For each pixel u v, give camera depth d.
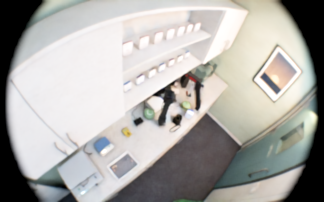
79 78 0.426
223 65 2.019
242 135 2.390
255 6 1.117
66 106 0.454
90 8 0.393
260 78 1.621
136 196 1.766
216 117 2.712
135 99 0.950
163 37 0.889
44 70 0.289
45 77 0.305
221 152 2.403
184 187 1.960
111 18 0.345
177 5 0.513
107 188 1.063
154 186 1.907
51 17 0.348
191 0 0.645
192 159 2.256
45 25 0.308
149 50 0.777
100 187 1.051
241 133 2.389
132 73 1.077
